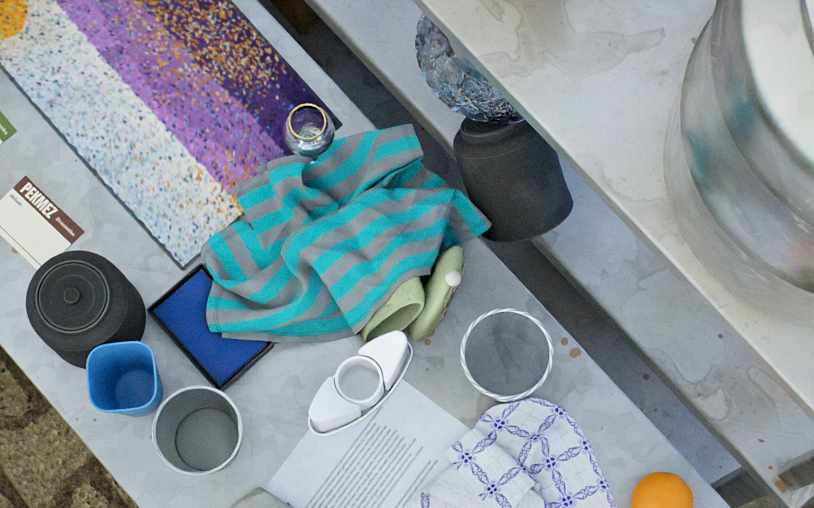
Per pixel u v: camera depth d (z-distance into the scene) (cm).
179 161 175.4
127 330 164.7
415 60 186.2
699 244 144.5
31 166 175.5
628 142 150.7
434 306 162.8
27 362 171.1
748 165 120.6
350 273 167.9
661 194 149.7
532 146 170.4
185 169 175.2
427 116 184.8
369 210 169.5
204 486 168.2
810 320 143.8
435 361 170.8
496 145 169.8
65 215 174.2
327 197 172.3
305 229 169.0
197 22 178.7
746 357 178.8
